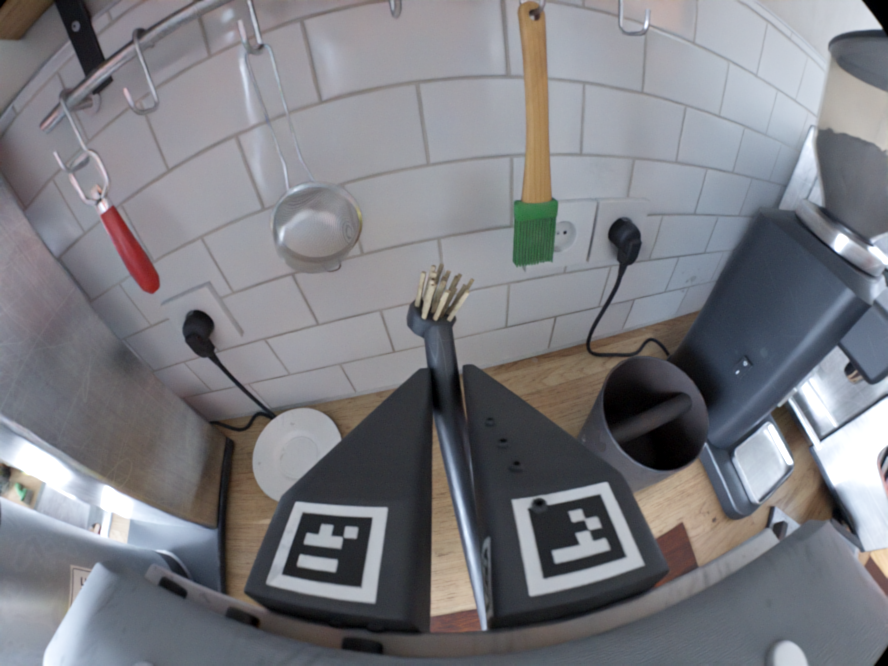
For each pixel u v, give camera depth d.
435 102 0.191
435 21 0.138
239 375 0.375
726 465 0.253
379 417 0.078
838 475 0.146
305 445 0.396
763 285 0.182
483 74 0.176
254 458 0.372
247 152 0.186
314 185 0.183
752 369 0.210
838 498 0.138
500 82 0.182
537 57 0.126
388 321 0.357
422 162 0.230
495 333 0.408
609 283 0.376
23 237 0.088
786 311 0.157
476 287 0.344
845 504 0.124
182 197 0.191
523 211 0.209
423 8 0.129
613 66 0.166
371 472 0.056
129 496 0.178
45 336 0.116
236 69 0.131
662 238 0.328
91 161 0.123
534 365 0.448
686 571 0.208
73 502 0.384
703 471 0.285
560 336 0.442
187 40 0.097
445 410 0.105
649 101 0.189
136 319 0.262
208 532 0.290
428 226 0.277
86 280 0.198
